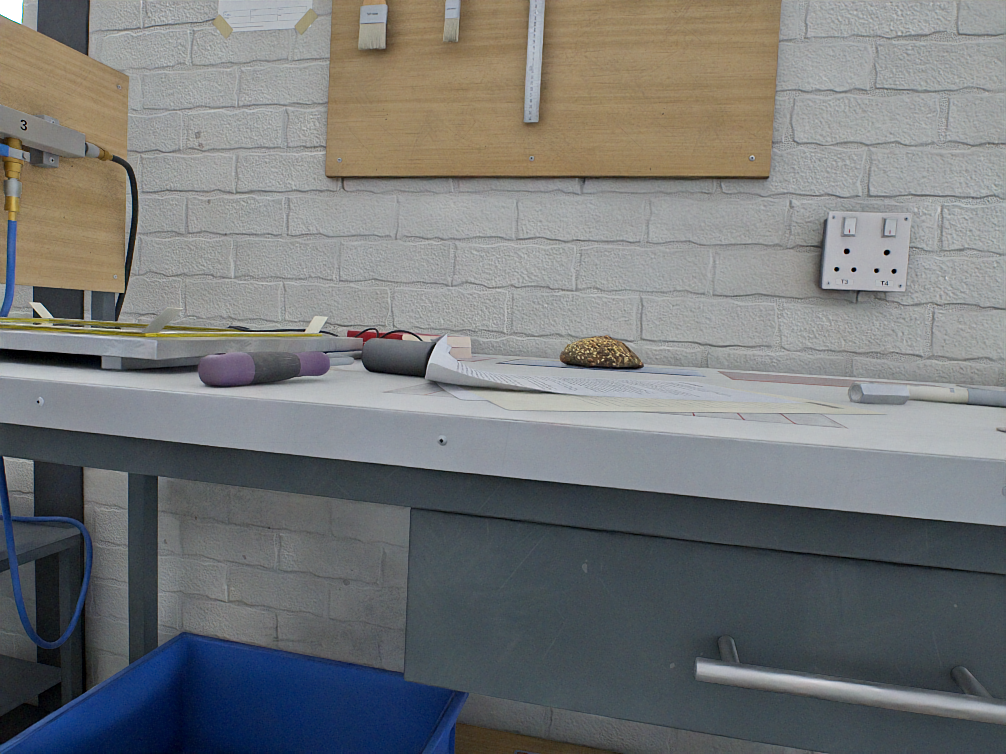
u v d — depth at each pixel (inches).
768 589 15.04
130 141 53.38
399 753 38.72
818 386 30.25
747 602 15.16
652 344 45.01
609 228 45.17
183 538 54.58
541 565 16.22
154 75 52.50
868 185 41.35
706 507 14.67
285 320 51.16
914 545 13.74
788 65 41.95
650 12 42.91
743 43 41.76
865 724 14.73
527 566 16.30
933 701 12.82
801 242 42.46
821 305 42.43
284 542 52.41
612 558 15.81
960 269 40.46
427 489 16.14
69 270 45.21
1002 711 12.54
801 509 14.22
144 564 51.00
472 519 16.55
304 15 49.21
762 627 15.12
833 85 41.43
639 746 46.94
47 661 58.45
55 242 43.95
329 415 14.88
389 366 23.78
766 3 41.29
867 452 12.40
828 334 42.44
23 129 38.18
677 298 44.44
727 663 13.86
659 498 14.89
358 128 48.00
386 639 50.92
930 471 12.17
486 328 47.57
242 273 51.76
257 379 17.72
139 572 51.07
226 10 50.67
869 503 12.45
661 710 15.77
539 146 45.11
